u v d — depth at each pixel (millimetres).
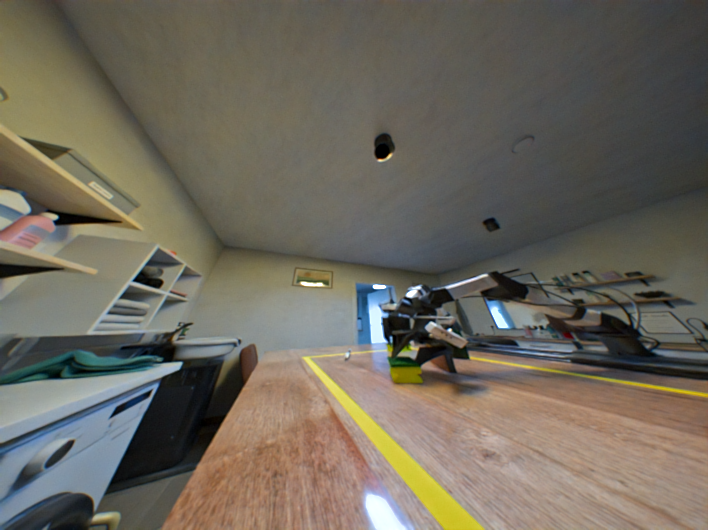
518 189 1392
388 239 2167
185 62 693
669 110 885
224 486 124
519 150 1048
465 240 2234
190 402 1120
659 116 910
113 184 648
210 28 616
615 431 176
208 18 596
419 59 698
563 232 2082
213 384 1292
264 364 525
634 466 134
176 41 642
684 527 94
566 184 1351
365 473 132
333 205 1534
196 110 846
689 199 1452
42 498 307
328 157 1096
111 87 747
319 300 2365
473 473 130
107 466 431
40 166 469
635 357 403
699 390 272
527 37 649
